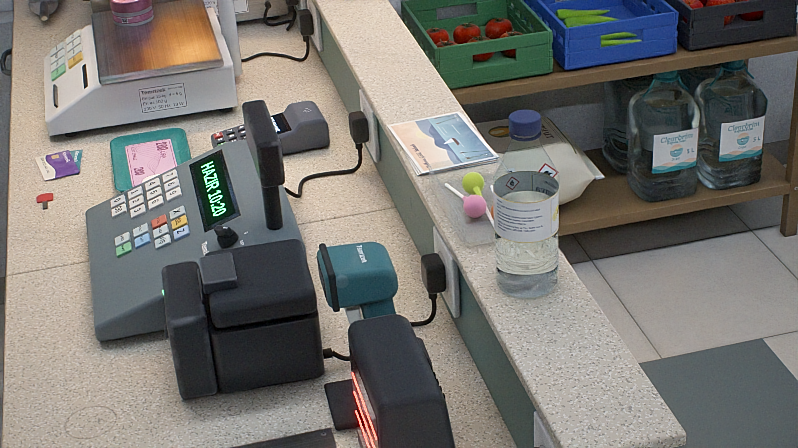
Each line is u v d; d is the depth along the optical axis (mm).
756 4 3080
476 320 1485
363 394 1295
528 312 1376
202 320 1451
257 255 1535
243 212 1678
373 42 2031
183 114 2141
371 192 1907
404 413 1226
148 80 2097
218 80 2126
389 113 1809
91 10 2622
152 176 1981
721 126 3235
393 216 1844
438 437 1251
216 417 1478
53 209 1919
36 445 1453
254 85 2259
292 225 1641
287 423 1462
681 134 3211
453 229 1531
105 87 2084
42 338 1633
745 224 3491
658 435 1194
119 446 1444
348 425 1442
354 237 1800
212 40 2169
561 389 1261
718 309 3160
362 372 1280
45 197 1947
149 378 1549
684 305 3183
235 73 2263
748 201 3594
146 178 1976
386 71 1933
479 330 1479
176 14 2282
